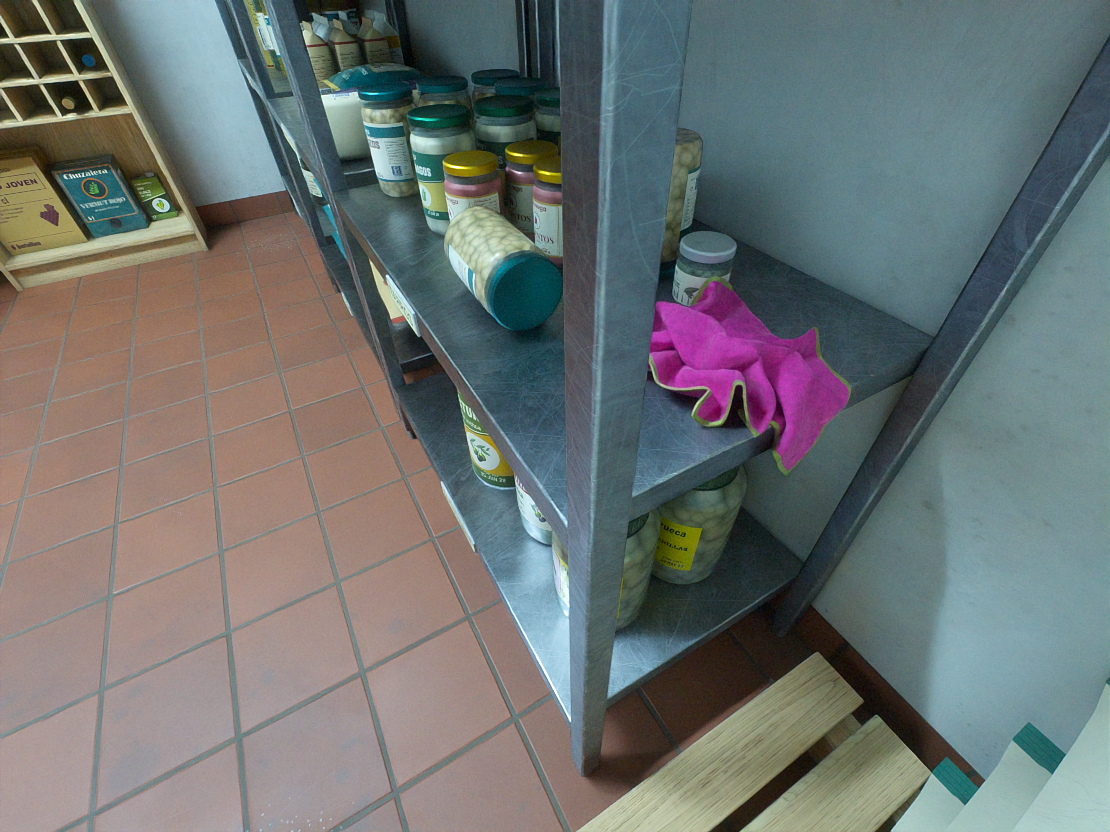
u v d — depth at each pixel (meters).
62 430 1.361
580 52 0.159
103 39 1.726
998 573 0.561
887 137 0.503
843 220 0.571
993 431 0.514
